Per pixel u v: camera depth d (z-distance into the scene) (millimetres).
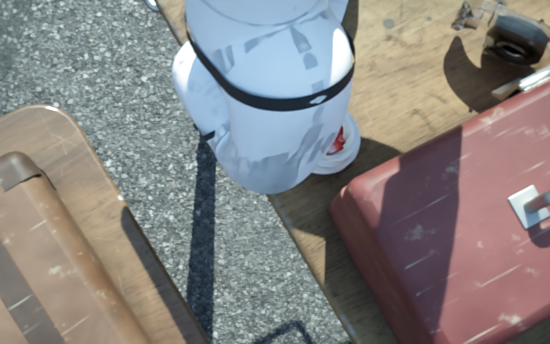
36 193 1058
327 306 1640
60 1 1717
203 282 1638
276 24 548
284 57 548
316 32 555
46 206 1057
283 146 595
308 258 903
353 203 774
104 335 1030
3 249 1040
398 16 949
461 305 752
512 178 772
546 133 780
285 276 1646
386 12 949
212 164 1675
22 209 1051
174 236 1650
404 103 933
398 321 833
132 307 1181
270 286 1642
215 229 1655
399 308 802
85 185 1206
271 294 1639
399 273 757
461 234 762
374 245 774
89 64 1698
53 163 1209
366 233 781
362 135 926
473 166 772
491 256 760
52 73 1692
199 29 576
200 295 1633
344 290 898
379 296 861
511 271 758
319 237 906
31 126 1217
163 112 1688
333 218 889
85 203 1202
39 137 1214
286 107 559
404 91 936
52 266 1041
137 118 1684
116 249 1193
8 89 1683
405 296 761
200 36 579
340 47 564
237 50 558
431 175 769
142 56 1705
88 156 1213
